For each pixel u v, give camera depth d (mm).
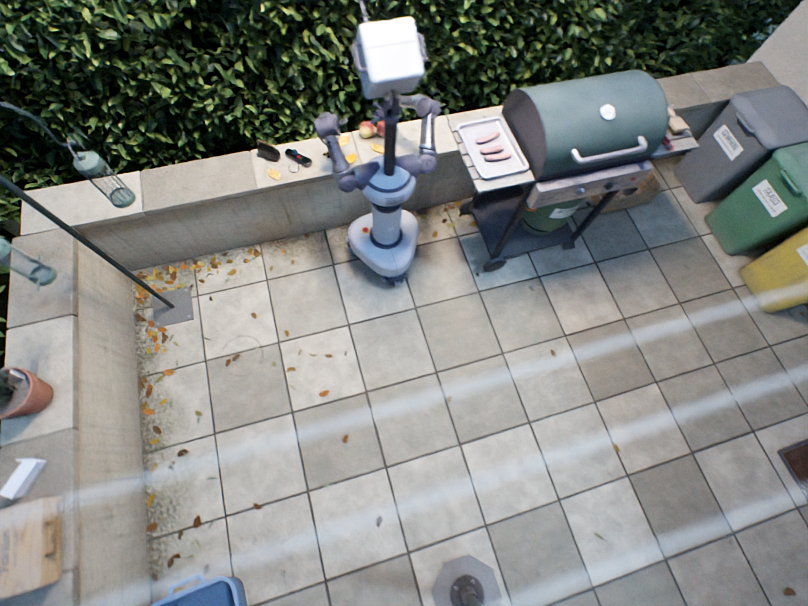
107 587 1592
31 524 1369
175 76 1825
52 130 1973
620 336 2444
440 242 2616
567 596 1930
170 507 1974
